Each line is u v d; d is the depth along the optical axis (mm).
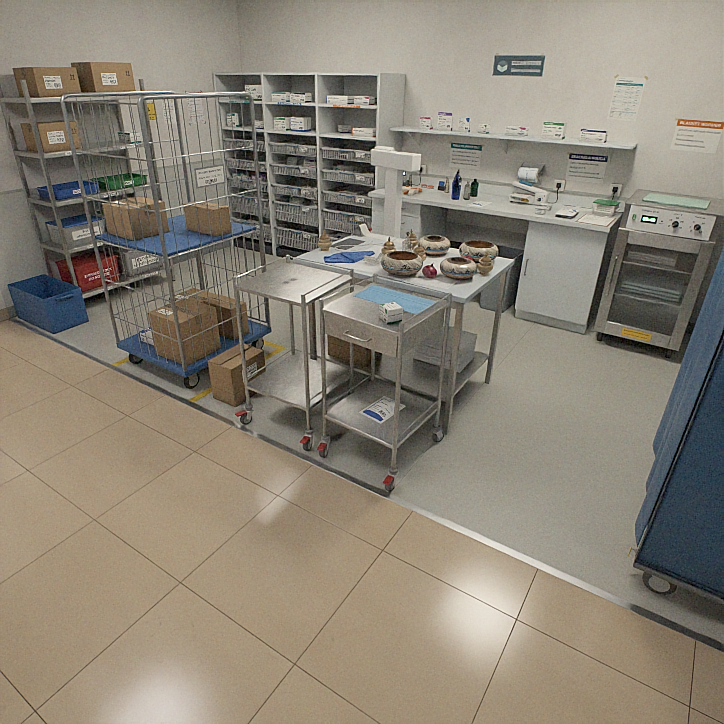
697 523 1768
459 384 3014
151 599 1984
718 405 1577
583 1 3674
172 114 5009
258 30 5250
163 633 1861
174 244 2994
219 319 3546
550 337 4082
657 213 3401
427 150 4787
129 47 4466
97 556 2157
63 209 4386
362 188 5280
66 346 3827
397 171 3777
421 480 2607
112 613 1926
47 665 1744
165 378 3446
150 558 2155
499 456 2781
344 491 2530
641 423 3065
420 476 2634
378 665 1773
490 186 4571
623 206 4052
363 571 2118
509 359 3750
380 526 2335
